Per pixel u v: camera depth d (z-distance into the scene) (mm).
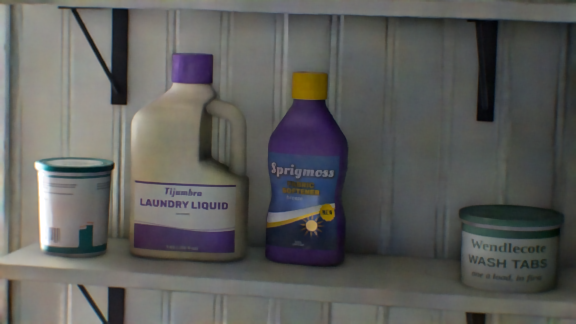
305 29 2134
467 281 1928
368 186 2139
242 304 2196
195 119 2026
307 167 2020
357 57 2123
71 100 2217
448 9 1819
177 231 2043
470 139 2102
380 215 2140
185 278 1945
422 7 1825
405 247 2137
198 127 2025
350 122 2134
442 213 2121
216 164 2073
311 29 2132
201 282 1941
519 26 2072
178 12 2170
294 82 2030
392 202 2134
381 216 2139
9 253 2263
